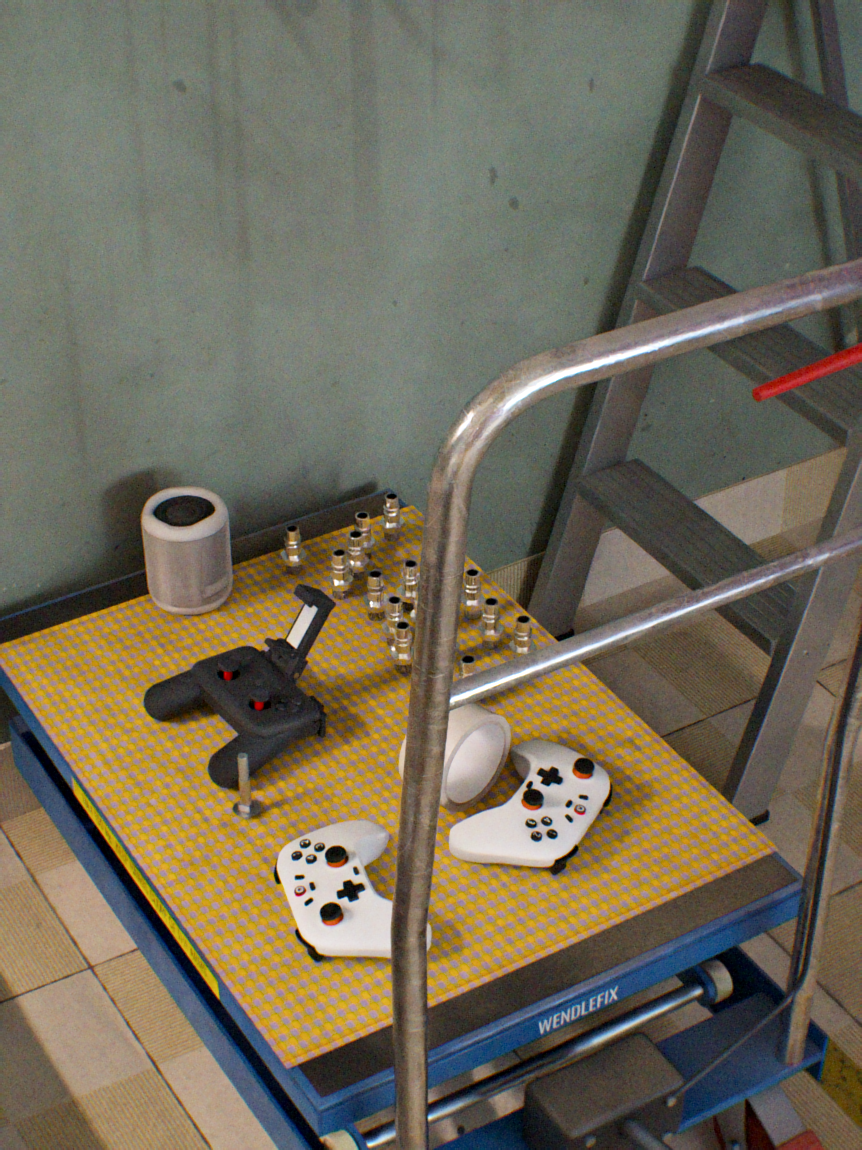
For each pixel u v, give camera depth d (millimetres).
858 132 2056
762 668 2477
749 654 2499
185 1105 1949
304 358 2171
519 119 2153
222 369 2124
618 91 2200
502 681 1302
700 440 2543
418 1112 1538
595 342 1158
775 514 2678
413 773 1316
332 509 2251
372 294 2174
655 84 2221
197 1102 1952
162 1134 1919
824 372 1276
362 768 1910
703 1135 1911
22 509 2084
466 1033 1651
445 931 1742
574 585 2480
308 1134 1790
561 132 2190
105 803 1874
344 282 2147
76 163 1915
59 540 2127
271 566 2166
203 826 1849
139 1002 2057
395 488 2328
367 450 2279
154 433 2121
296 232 2084
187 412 2129
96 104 1893
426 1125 1555
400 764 1836
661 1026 2024
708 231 2372
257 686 1936
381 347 2216
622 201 2283
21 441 2042
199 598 2081
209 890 1784
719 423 2545
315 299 2139
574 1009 1696
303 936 1702
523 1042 1684
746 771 2195
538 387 1141
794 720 2194
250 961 1716
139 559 2194
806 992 1740
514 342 2308
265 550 2191
